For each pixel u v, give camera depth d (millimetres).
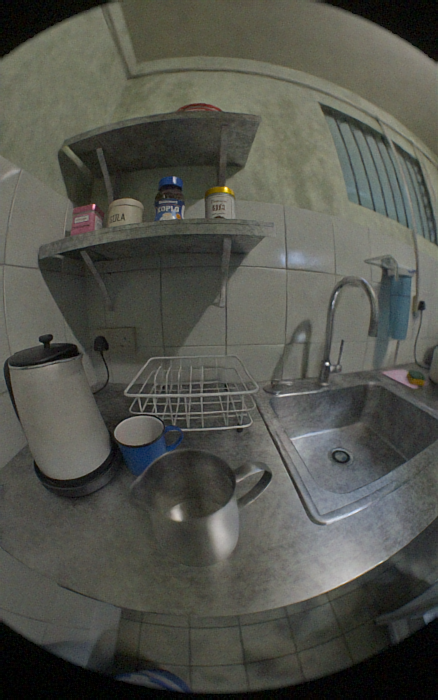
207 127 304
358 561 82
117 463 260
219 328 602
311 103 394
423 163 427
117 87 285
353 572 70
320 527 149
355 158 536
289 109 414
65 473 182
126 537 142
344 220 542
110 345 559
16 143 112
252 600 71
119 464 266
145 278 555
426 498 111
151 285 561
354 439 496
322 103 389
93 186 469
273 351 629
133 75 282
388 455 378
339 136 492
